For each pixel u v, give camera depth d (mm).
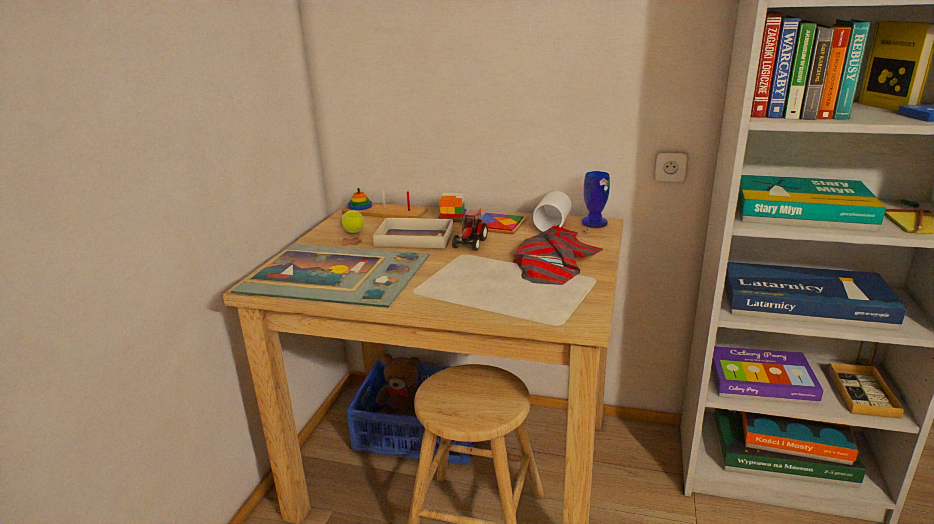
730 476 1756
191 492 1551
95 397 1242
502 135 1855
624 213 1857
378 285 1450
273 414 1593
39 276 1102
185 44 1405
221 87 1537
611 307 1336
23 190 1061
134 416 1347
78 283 1182
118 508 1324
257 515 1785
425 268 1550
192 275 1490
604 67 1703
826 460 1704
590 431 1360
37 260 1096
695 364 1808
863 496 1675
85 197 1182
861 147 1588
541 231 1763
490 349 1363
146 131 1315
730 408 1660
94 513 1263
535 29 1708
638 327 2001
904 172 1586
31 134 1067
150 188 1338
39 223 1094
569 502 1460
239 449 1735
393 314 1342
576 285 1435
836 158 1613
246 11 1608
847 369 1765
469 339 1366
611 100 1734
